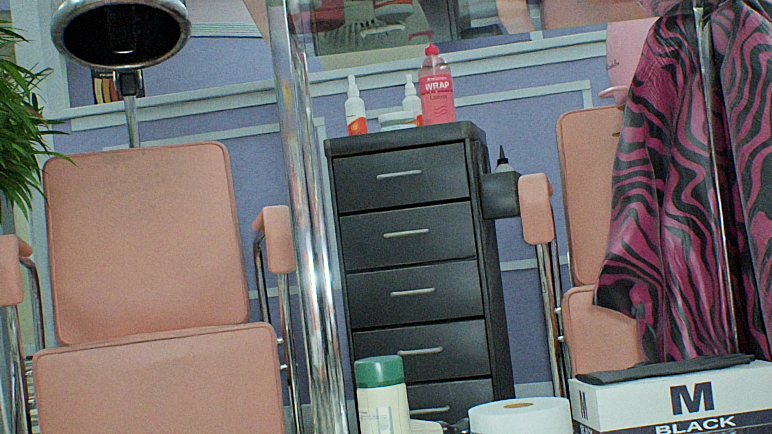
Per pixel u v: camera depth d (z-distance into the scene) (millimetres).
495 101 3613
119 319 2955
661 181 1710
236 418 2472
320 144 3714
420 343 2888
